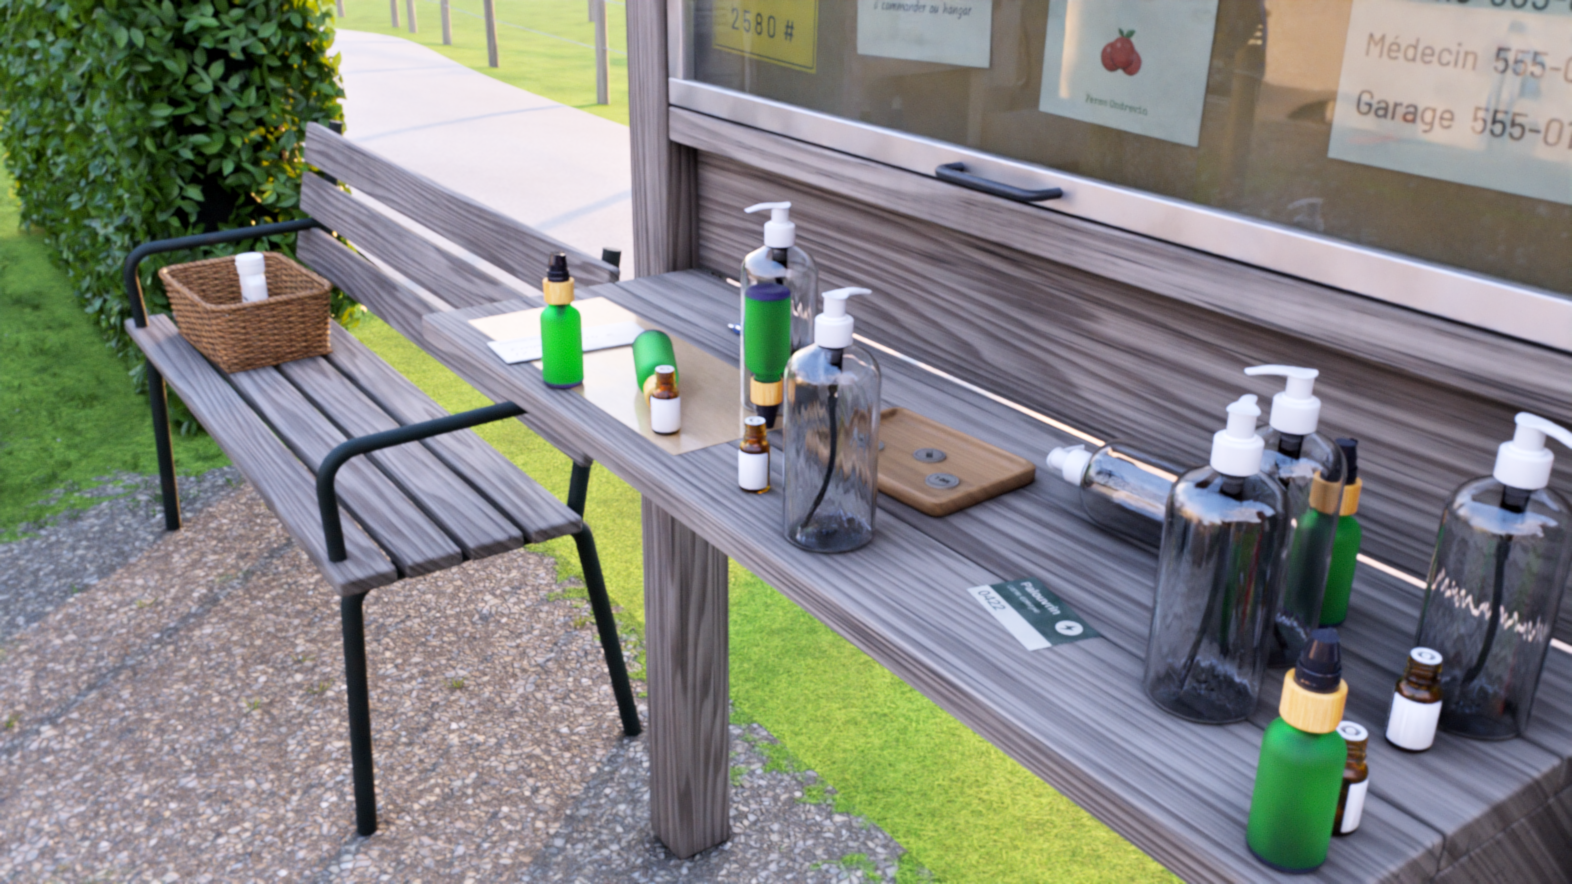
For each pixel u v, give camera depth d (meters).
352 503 2.087
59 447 3.424
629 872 2.015
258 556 2.906
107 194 3.687
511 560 2.902
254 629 2.633
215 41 3.259
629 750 2.290
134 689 2.441
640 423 1.235
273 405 2.451
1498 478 0.770
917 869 2.028
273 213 3.518
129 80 3.236
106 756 2.259
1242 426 0.767
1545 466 0.756
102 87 3.414
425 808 2.145
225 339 2.570
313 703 2.407
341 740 2.307
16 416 3.608
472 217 2.302
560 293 1.279
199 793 2.173
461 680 2.460
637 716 2.320
